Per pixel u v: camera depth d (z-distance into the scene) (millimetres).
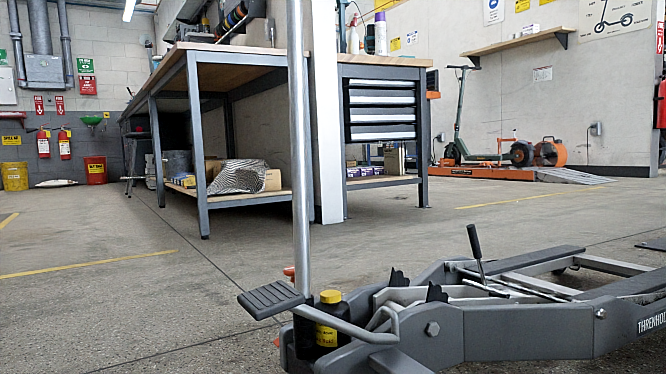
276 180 2330
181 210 3086
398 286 831
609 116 4045
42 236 2325
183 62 2043
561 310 734
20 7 5796
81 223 2705
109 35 6304
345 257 1607
